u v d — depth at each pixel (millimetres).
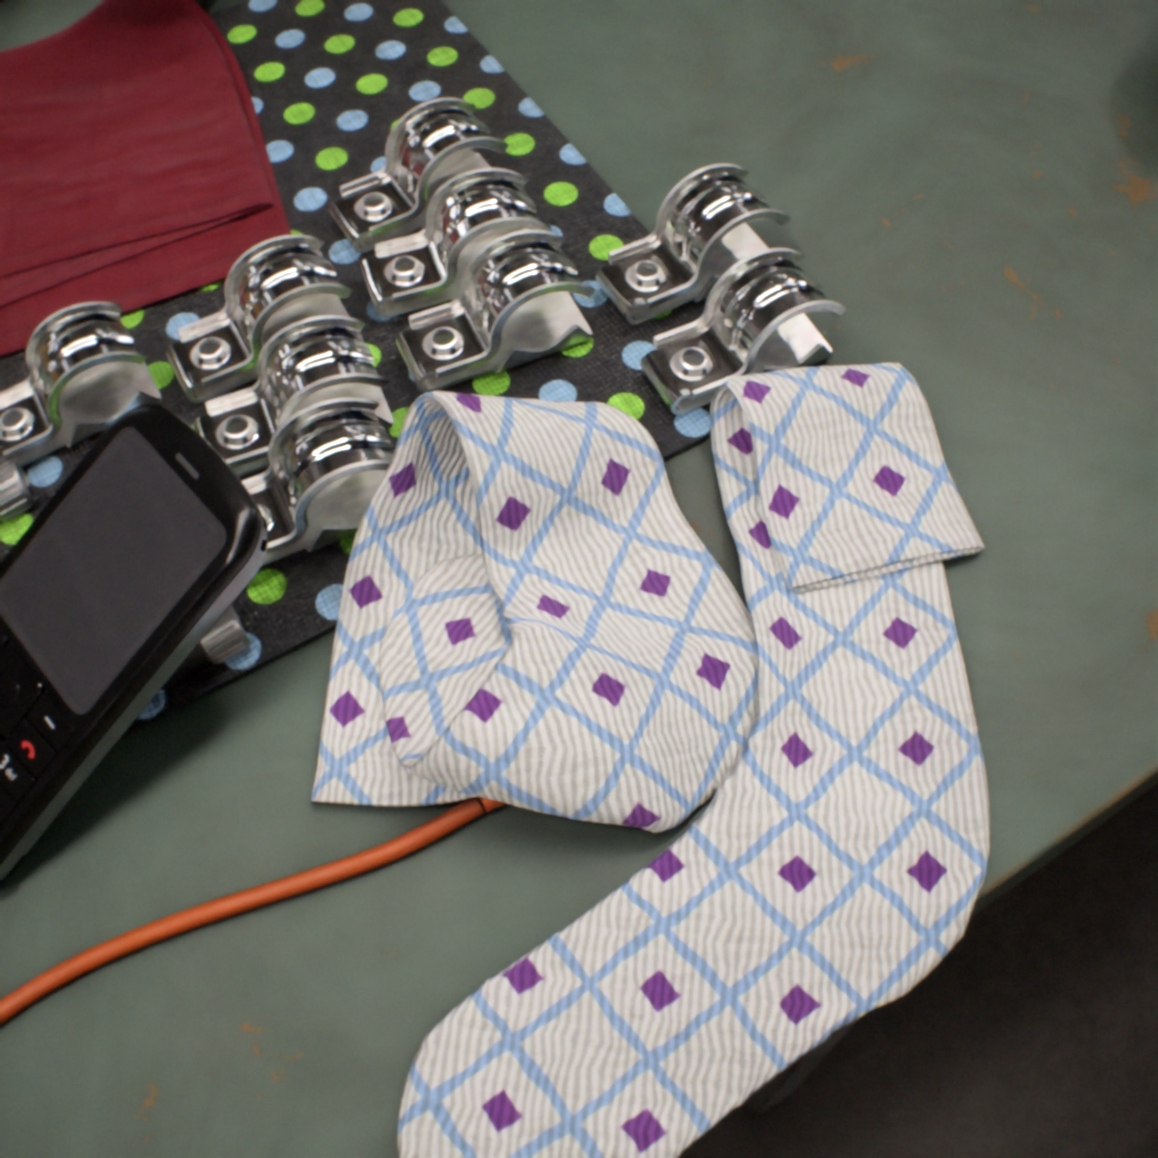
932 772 354
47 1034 323
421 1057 320
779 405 392
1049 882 1221
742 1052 320
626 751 339
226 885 344
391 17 512
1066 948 1189
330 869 341
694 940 331
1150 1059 1135
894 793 352
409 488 377
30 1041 322
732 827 347
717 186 421
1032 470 407
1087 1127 1107
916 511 391
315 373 384
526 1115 312
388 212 445
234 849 349
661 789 341
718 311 412
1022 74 500
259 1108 316
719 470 403
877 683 368
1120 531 396
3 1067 318
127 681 326
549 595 371
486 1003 326
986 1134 1108
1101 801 354
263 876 345
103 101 484
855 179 468
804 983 328
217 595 328
